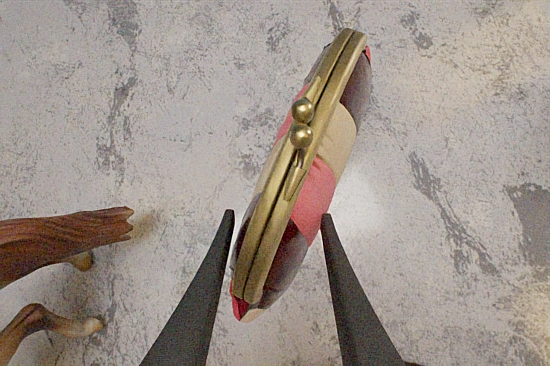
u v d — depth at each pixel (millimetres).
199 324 69
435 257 177
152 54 221
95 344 186
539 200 178
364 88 112
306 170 80
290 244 96
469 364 165
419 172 187
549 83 190
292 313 179
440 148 189
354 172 191
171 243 194
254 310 115
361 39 100
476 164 185
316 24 213
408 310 173
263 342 177
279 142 98
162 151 206
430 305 173
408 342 170
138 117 213
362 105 118
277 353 175
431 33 204
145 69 219
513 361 164
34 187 210
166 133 208
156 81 217
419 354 168
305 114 71
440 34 203
